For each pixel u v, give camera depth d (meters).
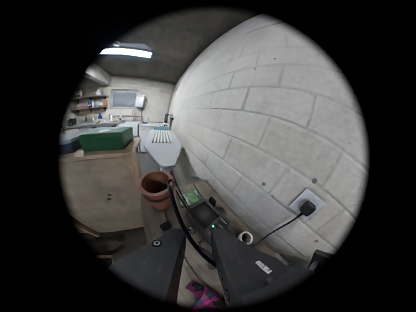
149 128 1.551
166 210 0.244
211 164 0.455
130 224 0.349
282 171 0.185
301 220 0.112
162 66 0.730
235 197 0.332
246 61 0.188
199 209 0.277
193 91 0.611
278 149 0.192
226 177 0.371
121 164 0.217
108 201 0.187
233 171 0.337
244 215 0.291
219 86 0.348
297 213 0.124
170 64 0.713
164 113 2.012
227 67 0.276
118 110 1.012
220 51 0.275
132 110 1.314
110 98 0.667
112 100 0.749
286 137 0.169
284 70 0.103
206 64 0.422
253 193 0.264
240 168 0.308
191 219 0.216
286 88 0.128
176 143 0.733
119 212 0.255
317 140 0.097
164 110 1.959
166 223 0.166
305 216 0.101
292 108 0.136
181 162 0.923
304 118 0.116
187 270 0.077
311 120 0.101
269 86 0.167
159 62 0.595
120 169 0.219
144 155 1.647
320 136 0.089
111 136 0.139
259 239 0.199
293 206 0.139
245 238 0.197
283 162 0.182
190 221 0.230
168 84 1.539
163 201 0.190
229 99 0.312
